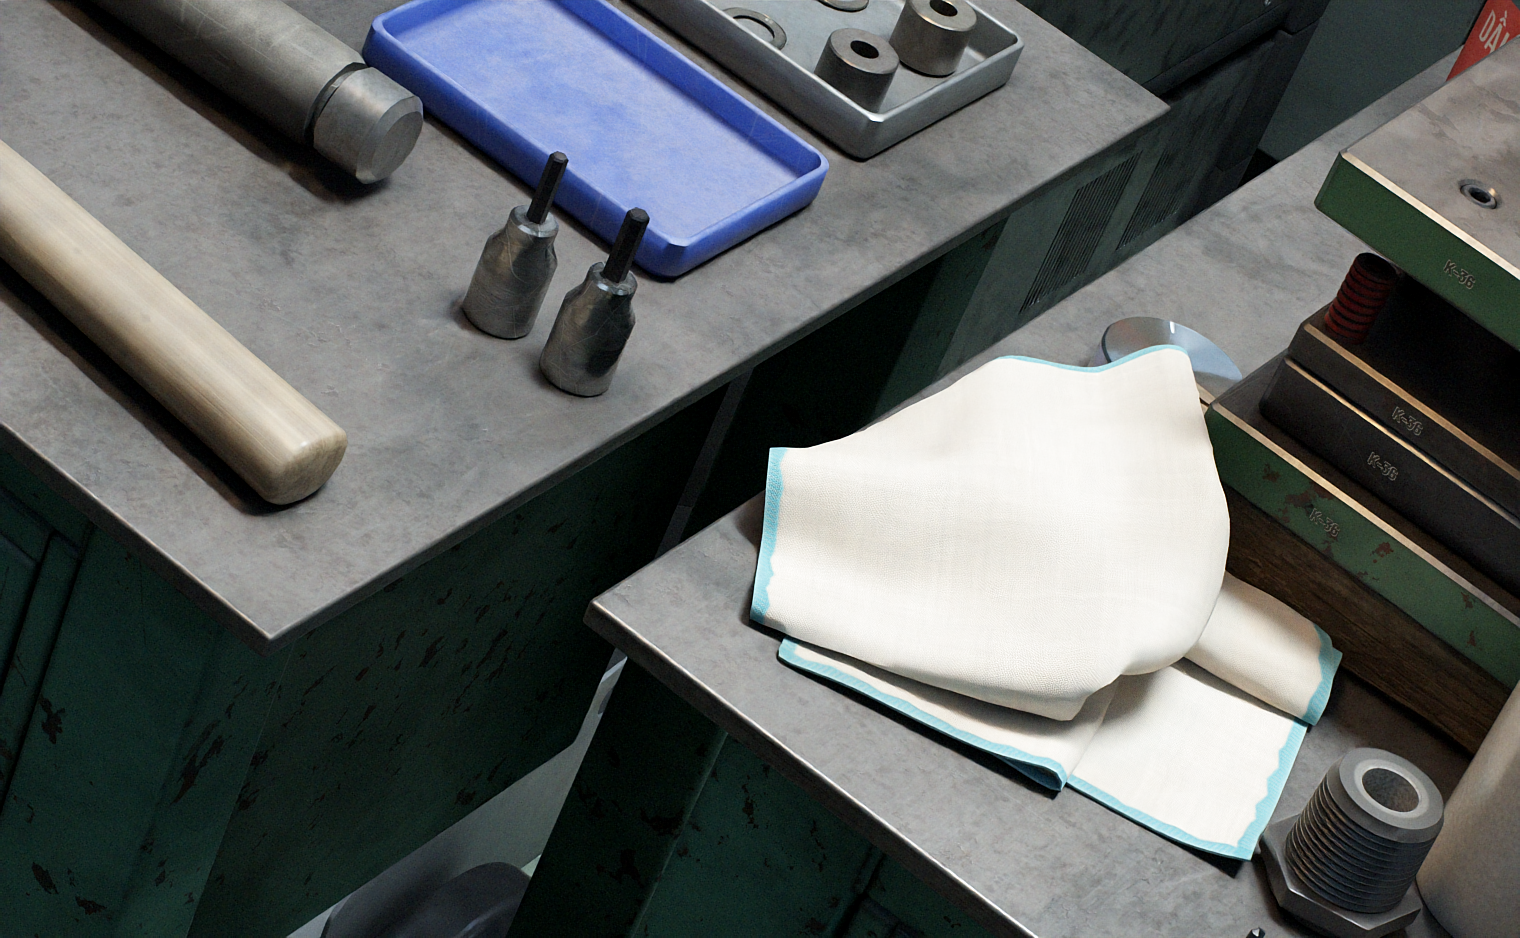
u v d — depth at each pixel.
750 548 1.130
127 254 1.198
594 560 1.582
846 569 1.126
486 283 1.261
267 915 1.524
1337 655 1.167
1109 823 1.093
